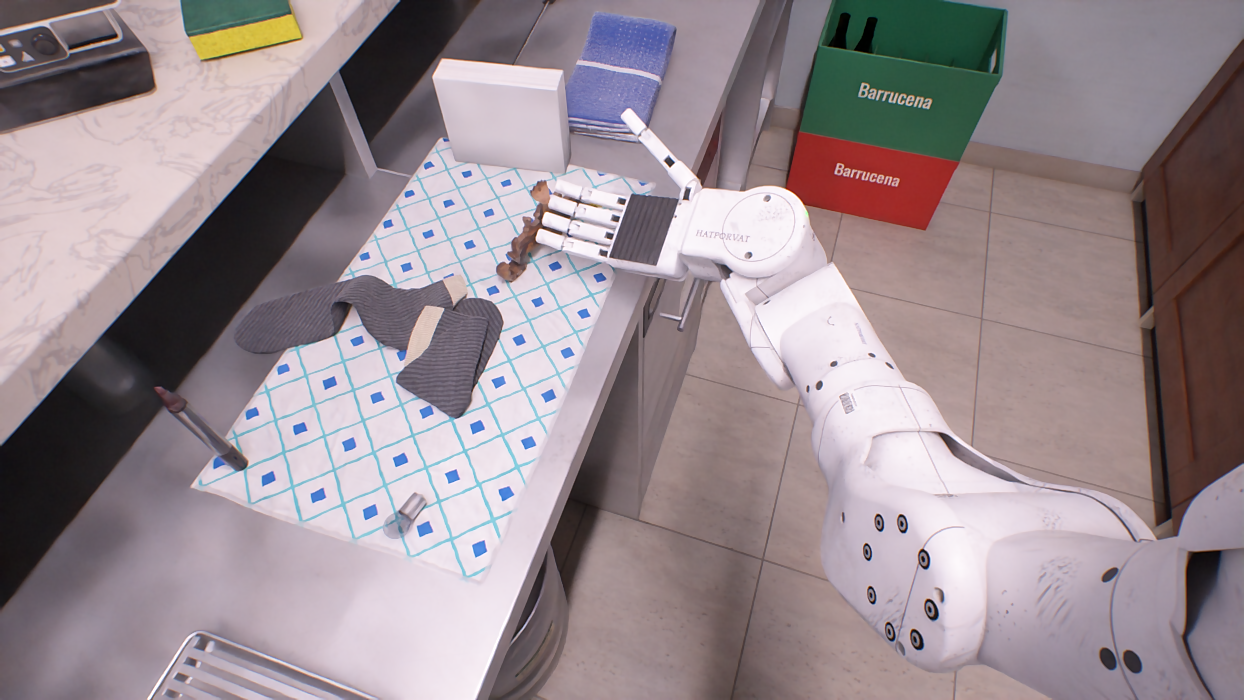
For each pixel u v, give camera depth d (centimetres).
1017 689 139.1
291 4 78.3
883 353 54.9
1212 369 148.1
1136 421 170.2
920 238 203.6
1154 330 182.7
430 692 58.3
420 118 98.3
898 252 200.9
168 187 62.8
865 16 189.6
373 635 60.9
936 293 192.6
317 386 74.6
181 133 66.8
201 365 76.5
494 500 67.2
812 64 211.3
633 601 149.8
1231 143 164.0
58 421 73.2
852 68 173.3
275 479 68.9
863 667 141.8
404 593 62.7
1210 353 150.2
